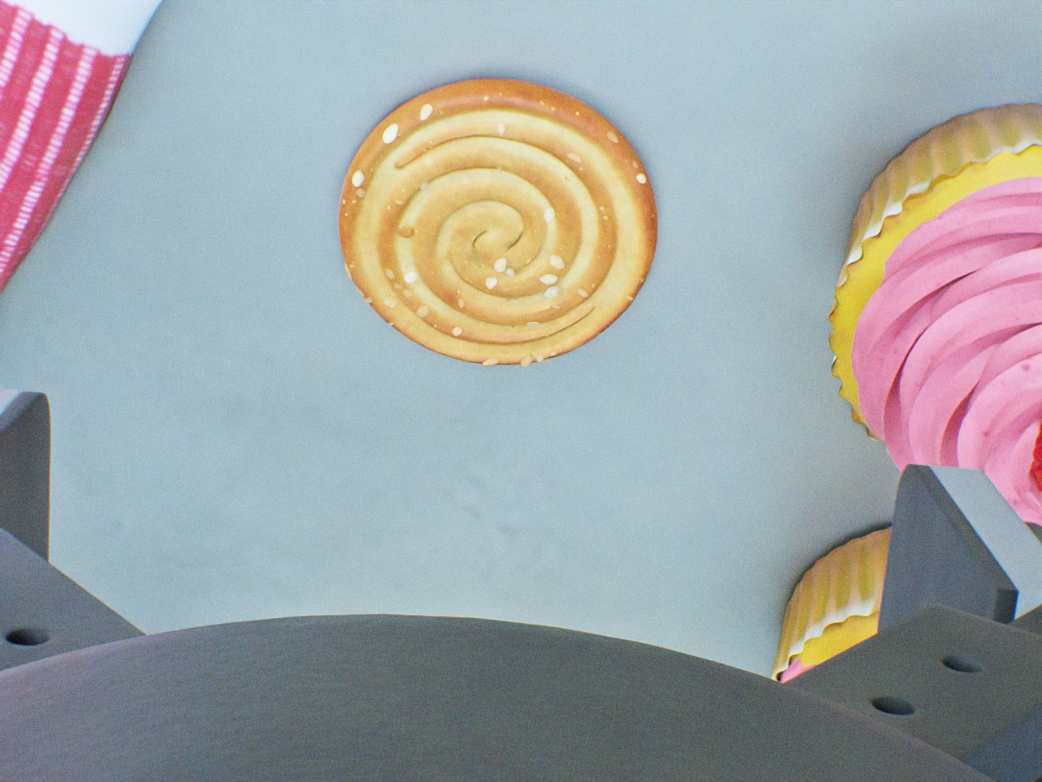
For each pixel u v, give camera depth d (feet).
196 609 1.301
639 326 1.148
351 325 1.155
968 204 0.978
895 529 0.597
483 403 1.187
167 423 1.205
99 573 1.284
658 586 1.274
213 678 0.178
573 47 1.039
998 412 0.940
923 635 0.387
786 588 1.271
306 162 1.088
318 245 1.121
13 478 0.551
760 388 1.173
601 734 0.169
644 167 1.073
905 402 0.999
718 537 1.246
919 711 0.349
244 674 0.178
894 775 0.181
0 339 1.170
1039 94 1.046
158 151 1.087
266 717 0.168
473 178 1.068
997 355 0.949
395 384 1.180
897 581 0.589
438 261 1.101
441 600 1.288
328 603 1.294
